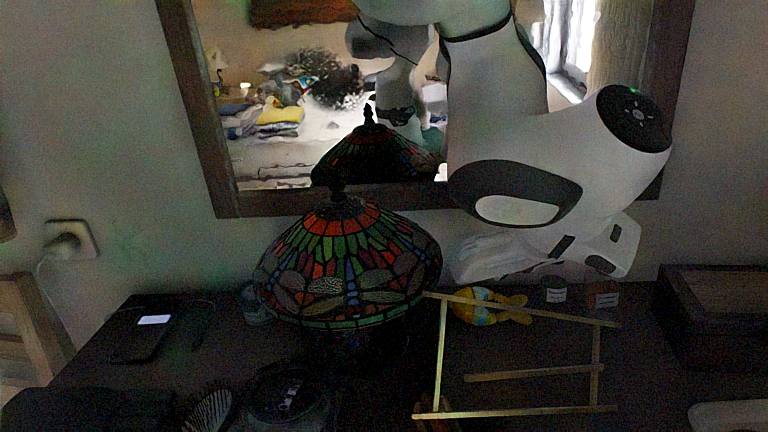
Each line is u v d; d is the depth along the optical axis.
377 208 0.619
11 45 0.729
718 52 0.656
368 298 0.531
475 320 0.739
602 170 0.376
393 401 0.629
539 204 0.394
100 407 0.637
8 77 0.753
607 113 0.363
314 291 0.536
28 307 0.845
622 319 0.732
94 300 0.951
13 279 0.827
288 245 0.589
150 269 0.905
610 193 0.394
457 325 0.753
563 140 0.374
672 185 0.748
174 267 0.898
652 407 0.586
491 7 0.375
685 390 0.604
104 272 0.917
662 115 0.380
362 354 0.627
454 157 0.413
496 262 0.539
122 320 0.843
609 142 0.359
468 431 0.578
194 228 0.855
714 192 0.748
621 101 0.373
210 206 0.831
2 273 0.938
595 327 0.588
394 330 0.655
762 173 0.728
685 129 0.707
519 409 0.563
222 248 0.870
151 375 0.713
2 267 0.931
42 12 0.703
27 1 0.697
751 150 0.713
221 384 0.684
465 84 0.440
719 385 0.607
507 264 0.560
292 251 0.576
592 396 0.579
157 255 0.888
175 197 0.828
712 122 0.699
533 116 0.392
